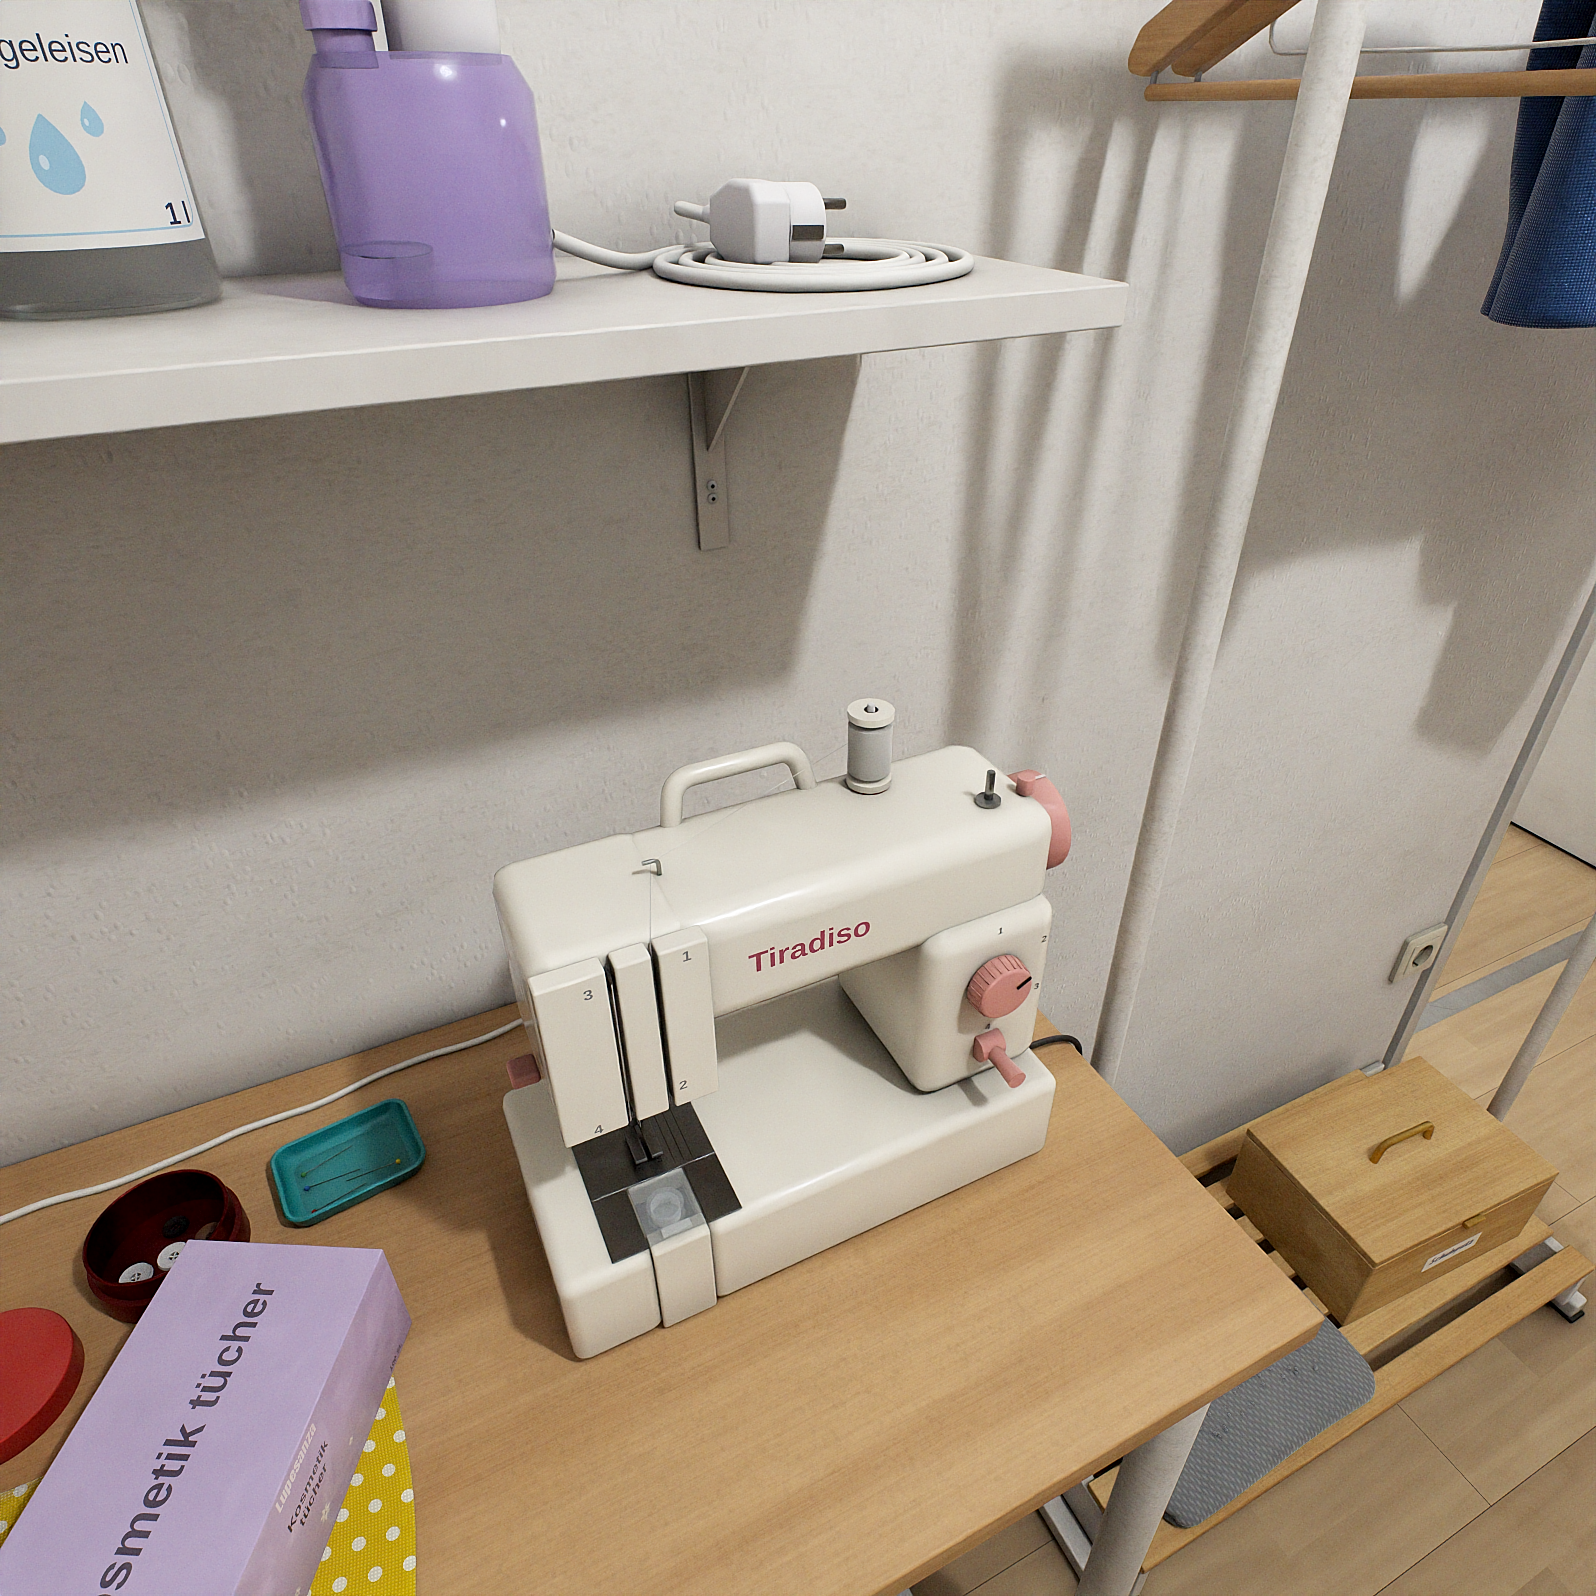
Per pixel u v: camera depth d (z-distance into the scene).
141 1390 0.474
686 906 0.477
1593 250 0.533
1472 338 0.885
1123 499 0.801
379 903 0.688
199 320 0.382
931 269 0.445
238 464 0.525
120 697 0.555
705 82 0.532
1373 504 0.937
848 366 0.645
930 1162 0.600
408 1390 0.543
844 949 0.518
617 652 0.673
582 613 0.649
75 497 0.501
